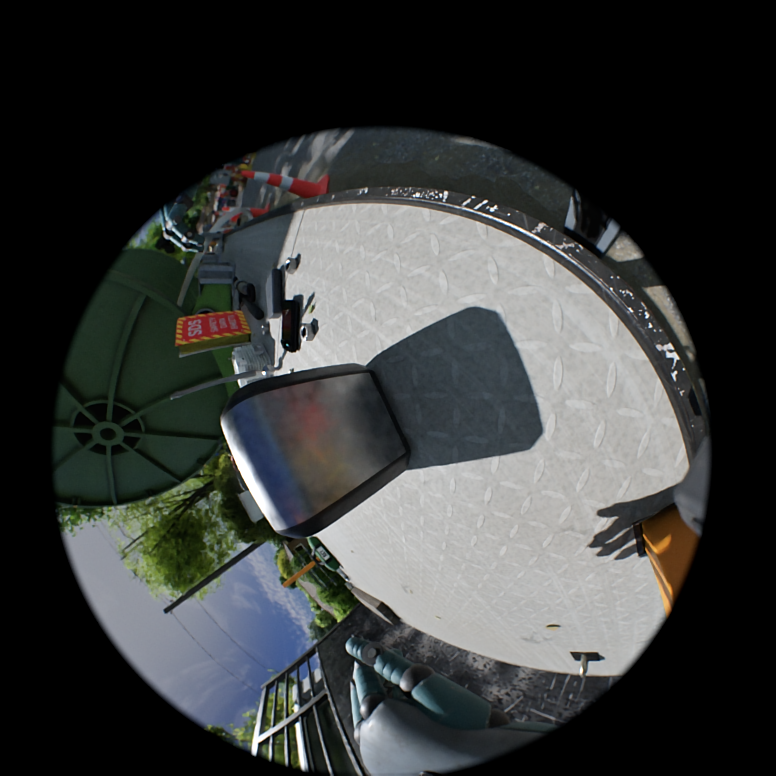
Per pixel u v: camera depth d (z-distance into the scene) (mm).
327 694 464
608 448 67
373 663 58
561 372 79
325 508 120
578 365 67
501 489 152
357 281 148
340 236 121
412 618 693
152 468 860
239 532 4146
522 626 188
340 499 129
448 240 75
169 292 669
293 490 109
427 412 177
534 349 86
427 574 333
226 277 451
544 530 128
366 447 155
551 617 136
